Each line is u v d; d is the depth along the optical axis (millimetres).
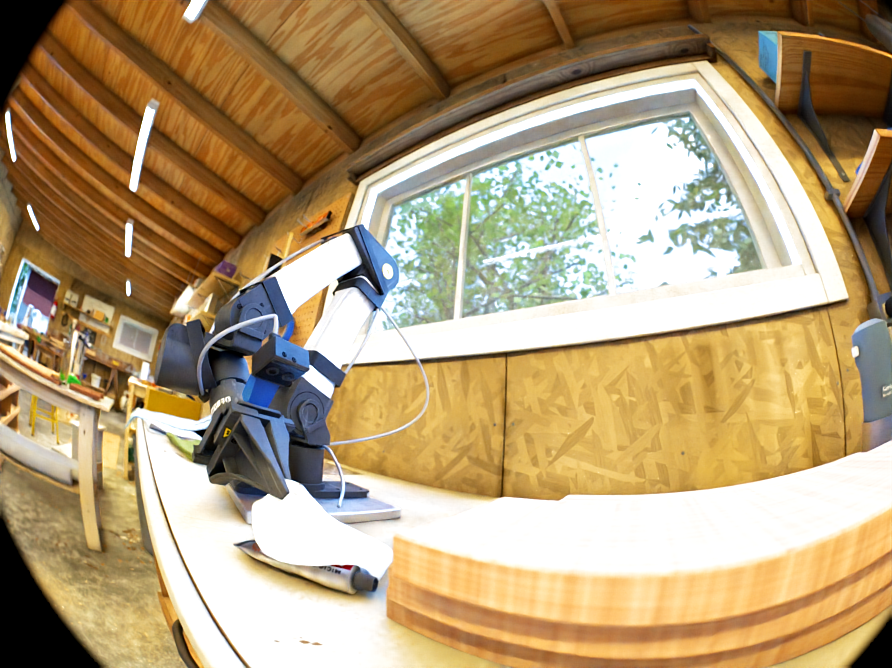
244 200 1965
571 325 581
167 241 2483
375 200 1222
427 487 602
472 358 681
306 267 396
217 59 932
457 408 656
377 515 330
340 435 811
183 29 666
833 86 262
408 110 1403
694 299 472
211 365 276
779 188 428
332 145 1603
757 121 468
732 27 567
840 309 304
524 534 129
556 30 953
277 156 1647
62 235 1968
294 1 774
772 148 437
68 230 1920
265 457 202
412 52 1014
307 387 365
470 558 101
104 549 398
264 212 2131
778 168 423
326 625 102
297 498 191
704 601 55
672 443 425
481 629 93
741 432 366
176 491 205
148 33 548
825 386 294
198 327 249
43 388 379
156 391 1404
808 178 383
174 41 703
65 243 2234
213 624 61
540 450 538
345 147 1471
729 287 451
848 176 311
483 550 107
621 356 523
